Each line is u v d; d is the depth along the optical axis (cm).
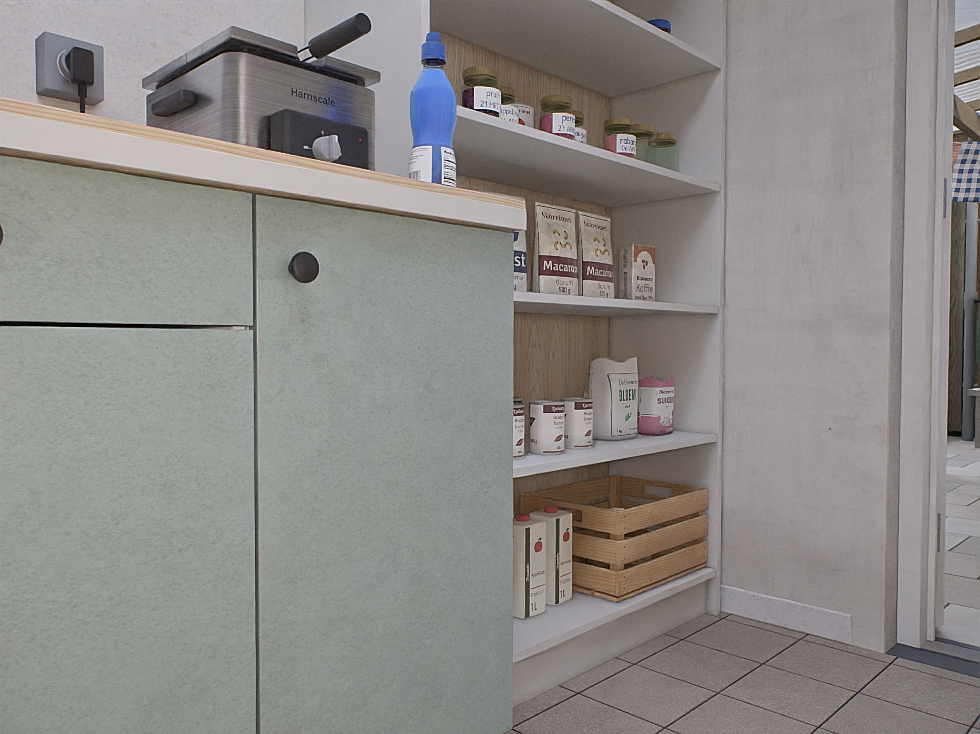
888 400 175.4
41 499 66.9
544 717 146.0
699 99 201.5
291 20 148.2
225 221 78.3
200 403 76.9
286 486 84.0
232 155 76.4
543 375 202.2
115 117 125.8
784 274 191.1
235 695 80.2
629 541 176.1
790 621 191.1
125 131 69.3
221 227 78.0
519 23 169.4
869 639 178.9
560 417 163.2
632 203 214.7
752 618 198.0
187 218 75.5
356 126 108.8
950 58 185.6
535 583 166.0
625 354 219.2
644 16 212.6
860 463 179.5
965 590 222.5
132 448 72.3
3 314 64.6
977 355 540.5
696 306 191.0
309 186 82.7
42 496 67.0
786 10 189.4
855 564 180.7
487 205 102.0
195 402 76.5
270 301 82.1
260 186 78.6
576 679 162.6
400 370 94.9
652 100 211.3
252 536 81.2
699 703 151.8
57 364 67.6
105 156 68.0
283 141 101.0
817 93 184.6
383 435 93.2
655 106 210.7
